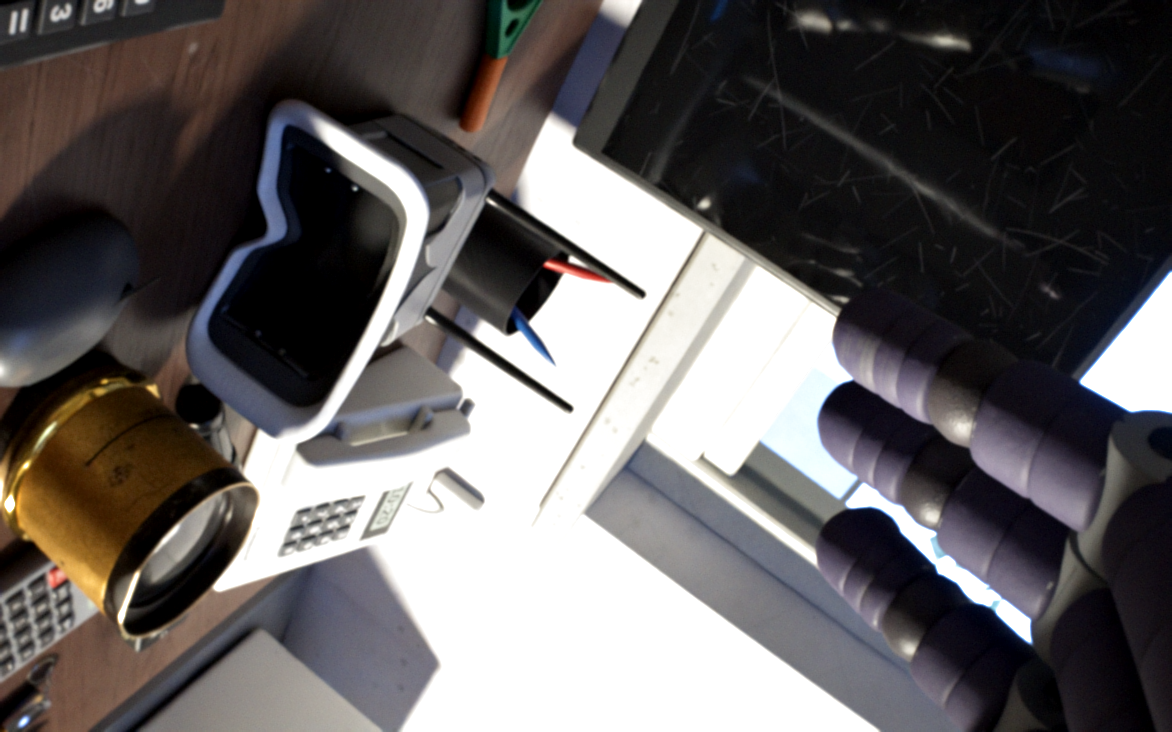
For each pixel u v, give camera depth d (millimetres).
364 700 1325
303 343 544
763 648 956
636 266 851
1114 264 468
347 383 516
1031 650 138
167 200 445
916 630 147
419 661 1223
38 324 360
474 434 1016
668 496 1062
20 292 355
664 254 833
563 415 953
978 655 138
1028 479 117
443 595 1145
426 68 584
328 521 822
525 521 1033
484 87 643
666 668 1028
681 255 826
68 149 362
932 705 990
